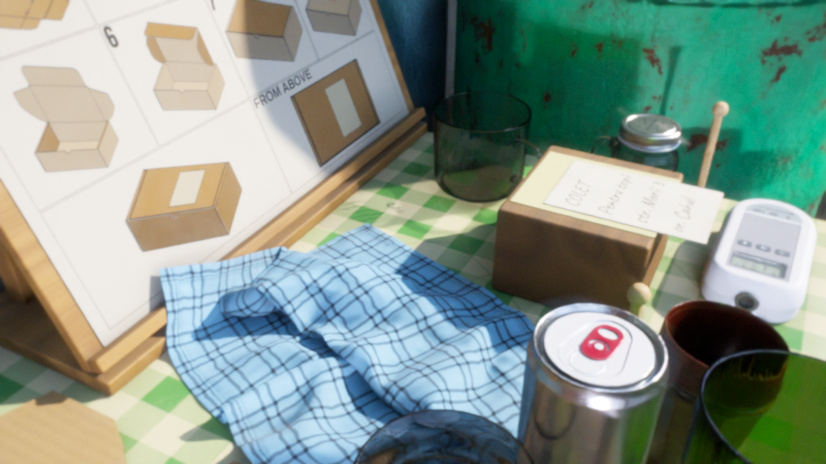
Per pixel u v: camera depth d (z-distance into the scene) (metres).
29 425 0.450
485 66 0.913
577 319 0.311
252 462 0.430
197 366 0.495
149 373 0.491
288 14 0.640
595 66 0.797
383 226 0.645
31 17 0.451
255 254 0.572
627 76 0.788
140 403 0.469
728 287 0.537
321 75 0.670
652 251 0.510
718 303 0.390
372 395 0.472
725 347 0.397
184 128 0.539
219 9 0.575
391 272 0.585
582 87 0.817
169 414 0.461
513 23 0.843
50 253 0.450
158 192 0.516
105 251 0.480
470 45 0.938
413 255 0.606
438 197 0.688
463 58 0.972
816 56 0.778
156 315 0.496
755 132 0.812
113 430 0.446
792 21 0.744
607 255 0.503
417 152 0.765
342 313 0.519
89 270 0.470
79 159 0.470
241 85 0.588
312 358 0.491
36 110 0.449
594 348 0.296
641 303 0.392
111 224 0.485
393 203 0.678
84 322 0.466
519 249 0.536
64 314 0.455
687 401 0.359
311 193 0.633
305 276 0.526
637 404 0.278
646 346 0.297
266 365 0.489
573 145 0.858
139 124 0.508
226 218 0.565
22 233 0.438
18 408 0.461
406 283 0.538
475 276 0.584
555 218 0.517
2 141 0.431
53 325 0.513
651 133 0.600
